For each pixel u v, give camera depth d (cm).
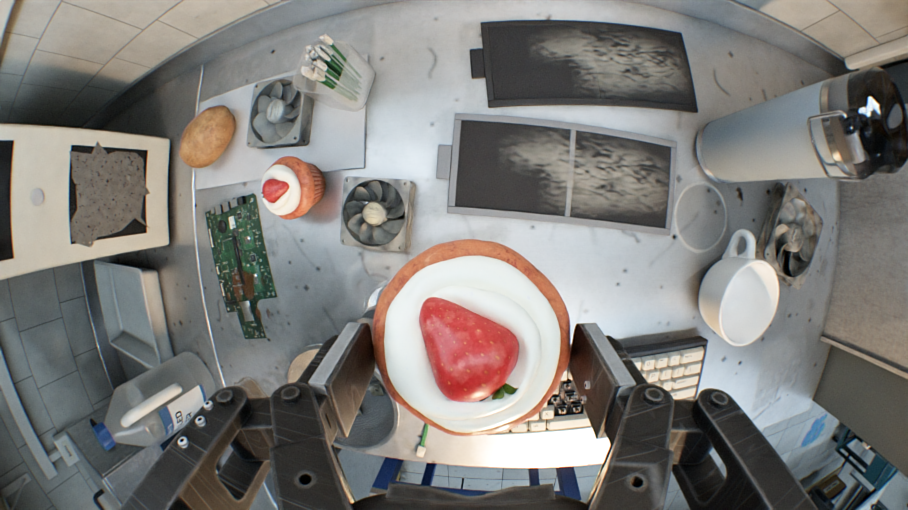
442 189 35.3
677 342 33.5
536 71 31.8
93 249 24.9
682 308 34.0
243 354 42.8
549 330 9.4
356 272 38.0
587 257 34.6
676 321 34.4
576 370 10.3
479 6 31.3
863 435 16.9
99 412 33.9
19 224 11.7
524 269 10.9
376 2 31.8
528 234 35.0
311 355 37.0
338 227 37.4
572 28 30.3
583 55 30.8
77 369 37.0
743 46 27.0
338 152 35.6
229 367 43.9
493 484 145.1
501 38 31.6
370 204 34.0
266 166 37.0
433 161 35.0
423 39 32.8
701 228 32.3
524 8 30.8
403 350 9.0
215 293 41.8
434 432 40.5
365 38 33.4
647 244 33.5
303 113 33.4
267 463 6.5
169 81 37.3
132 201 31.7
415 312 9.5
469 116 33.4
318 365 8.7
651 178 32.1
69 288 38.1
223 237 39.8
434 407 8.9
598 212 33.5
